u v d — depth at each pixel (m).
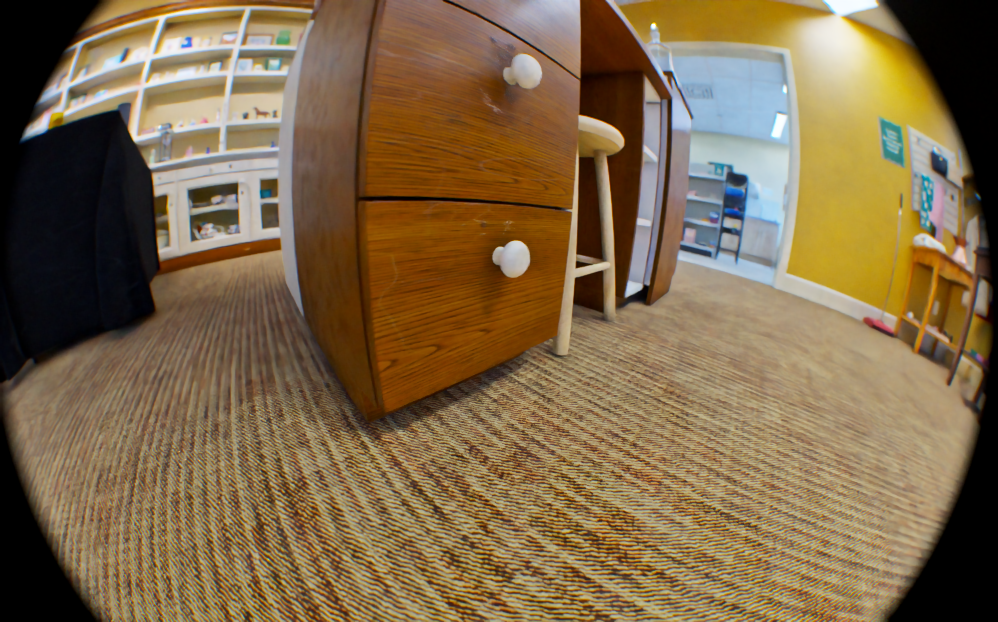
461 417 0.381
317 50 0.299
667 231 0.861
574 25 0.291
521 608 0.151
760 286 1.642
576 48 0.311
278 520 0.188
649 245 0.831
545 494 0.266
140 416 0.219
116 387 0.238
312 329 0.559
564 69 0.314
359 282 0.244
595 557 0.192
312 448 0.290
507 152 0.291
